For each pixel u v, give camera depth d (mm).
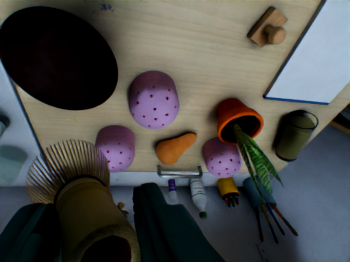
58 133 482
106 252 77
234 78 416
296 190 824
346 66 408
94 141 514
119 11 309
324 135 1158
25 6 293
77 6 299
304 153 1008
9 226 59
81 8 301
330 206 794
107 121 469
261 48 374
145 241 51
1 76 366
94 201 78
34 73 345
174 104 353
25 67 331
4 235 55
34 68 343
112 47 347
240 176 717
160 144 506
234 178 724
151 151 566
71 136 493
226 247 613
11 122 444
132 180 668
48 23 302
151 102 335
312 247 659
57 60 352
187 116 481
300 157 980
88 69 370
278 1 320
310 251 648
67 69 366
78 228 63
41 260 61
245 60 389
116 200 662
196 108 466
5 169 562
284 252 632
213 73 403
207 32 344
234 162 499
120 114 457
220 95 445
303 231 695
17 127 456
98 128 482
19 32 293
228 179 696
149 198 71
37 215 64
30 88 342
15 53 310
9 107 415
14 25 277
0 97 397
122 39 339
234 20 334
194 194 647
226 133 437
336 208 792
